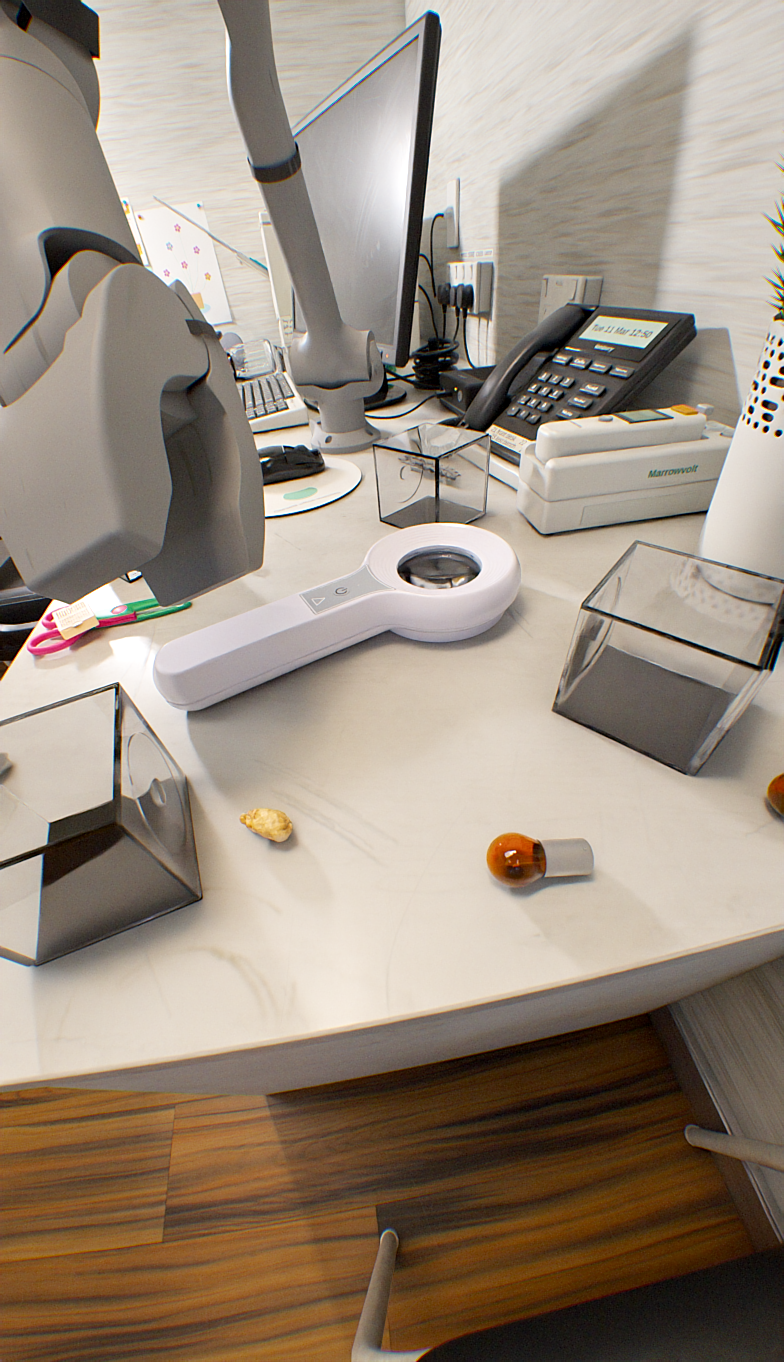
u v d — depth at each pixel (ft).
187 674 0.832
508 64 2.008
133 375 0.474
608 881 0.620
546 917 0.596
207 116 3.384
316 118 2.077
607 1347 0.782
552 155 1.857
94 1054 0.525
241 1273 1.790
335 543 1.406
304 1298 1.726
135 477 0.473
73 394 0.448
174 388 0.578
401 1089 2.213
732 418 1.307
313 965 0.581
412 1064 2.082
